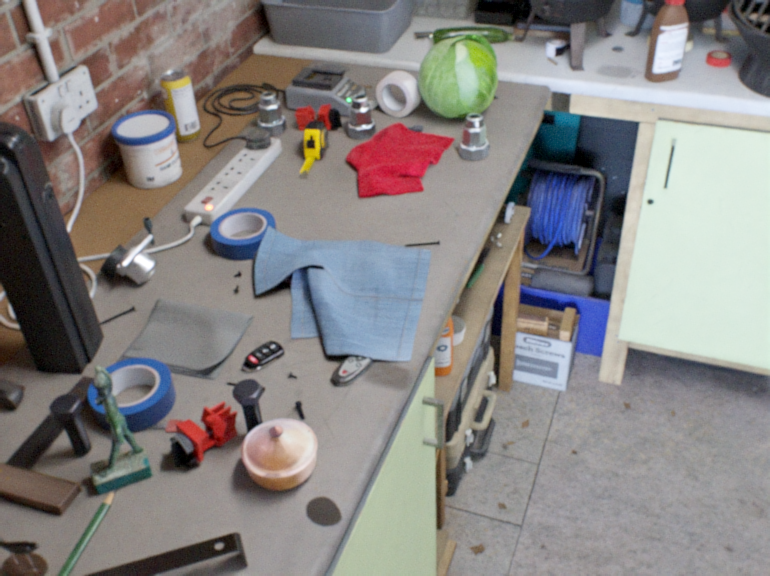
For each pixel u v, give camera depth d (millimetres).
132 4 1716
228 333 1323
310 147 1737
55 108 1499
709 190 2012
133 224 1602
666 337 2321
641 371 2554
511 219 2148
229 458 1138
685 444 2325
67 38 1558
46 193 1146
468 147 1717
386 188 1636
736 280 2134
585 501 2192
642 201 2115
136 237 1566
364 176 1658
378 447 1148
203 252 1518
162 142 1646
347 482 1097
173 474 1121
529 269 2555
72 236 1580
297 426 1114
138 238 1563
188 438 1117
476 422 2225
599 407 2447
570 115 2589
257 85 2049
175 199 1665
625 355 2436
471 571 2047
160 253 1522
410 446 1289
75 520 1069
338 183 1683
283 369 1270
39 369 1285
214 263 1490
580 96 2003
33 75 1496
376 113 1915
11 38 1432
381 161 1726
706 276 2158
